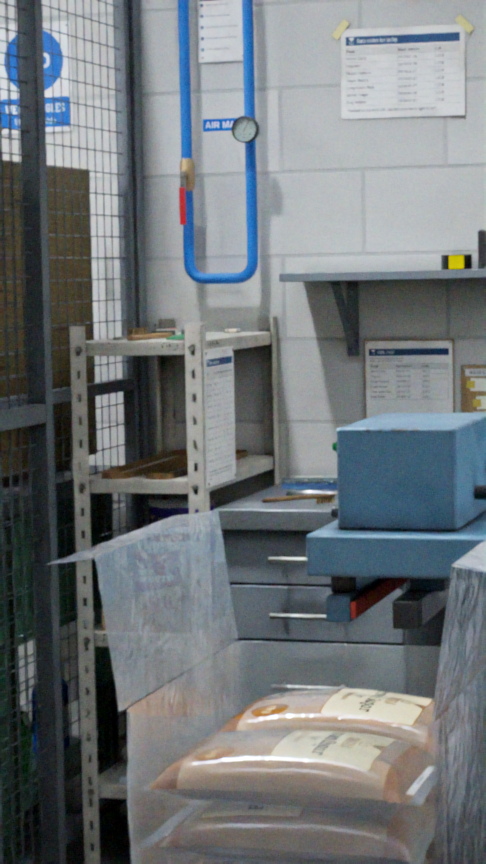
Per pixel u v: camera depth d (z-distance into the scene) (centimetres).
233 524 437.0
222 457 449.9
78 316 485.6
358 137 483.3
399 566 213.1
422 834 183.1
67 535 476.0
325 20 483.2
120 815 515.3
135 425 497.1
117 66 490.5
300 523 432.7
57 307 472.9
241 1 488.3
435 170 478.7
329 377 490.2
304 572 436.5
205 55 492.0
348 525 218.4
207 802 180.0
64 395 452.5
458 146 476.7
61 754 435.3
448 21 474.9
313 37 484.4
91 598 448.3
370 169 483.1
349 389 489.0
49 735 432.6
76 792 518.2
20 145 418.0
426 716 200.0
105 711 501.0
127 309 494.9
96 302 505.6
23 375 434.4
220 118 492.6
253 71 483.1
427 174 479.3
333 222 486.7
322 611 436.1
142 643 189.6
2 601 410.3
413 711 200.0
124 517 508.2
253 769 181.9
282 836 178.3
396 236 482.7
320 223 487.7
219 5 490.0
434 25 475.7
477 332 479.1
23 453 453.9
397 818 181.6
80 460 446.3
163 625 195.3
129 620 187.4
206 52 491.9
